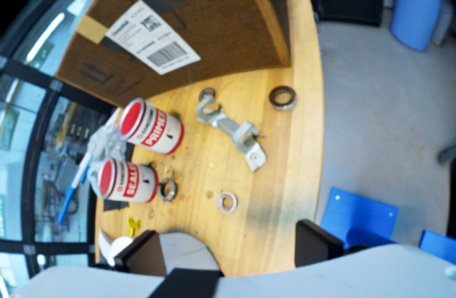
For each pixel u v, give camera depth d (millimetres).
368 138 911
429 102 671
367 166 899
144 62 240
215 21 160
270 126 238
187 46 209
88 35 132
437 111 634
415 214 703
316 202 200
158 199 306
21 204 432
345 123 988
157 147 275
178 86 329
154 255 79
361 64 952
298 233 91
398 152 807
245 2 126
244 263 224
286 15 227
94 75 247
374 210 835
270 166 230
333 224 934
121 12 115
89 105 833
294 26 246
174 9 133
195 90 313
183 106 318
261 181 232
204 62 251
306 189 207
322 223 963
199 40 197
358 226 866
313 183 204
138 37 174
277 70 247
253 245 223
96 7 87
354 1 690
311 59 225
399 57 784
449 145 581
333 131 1018
